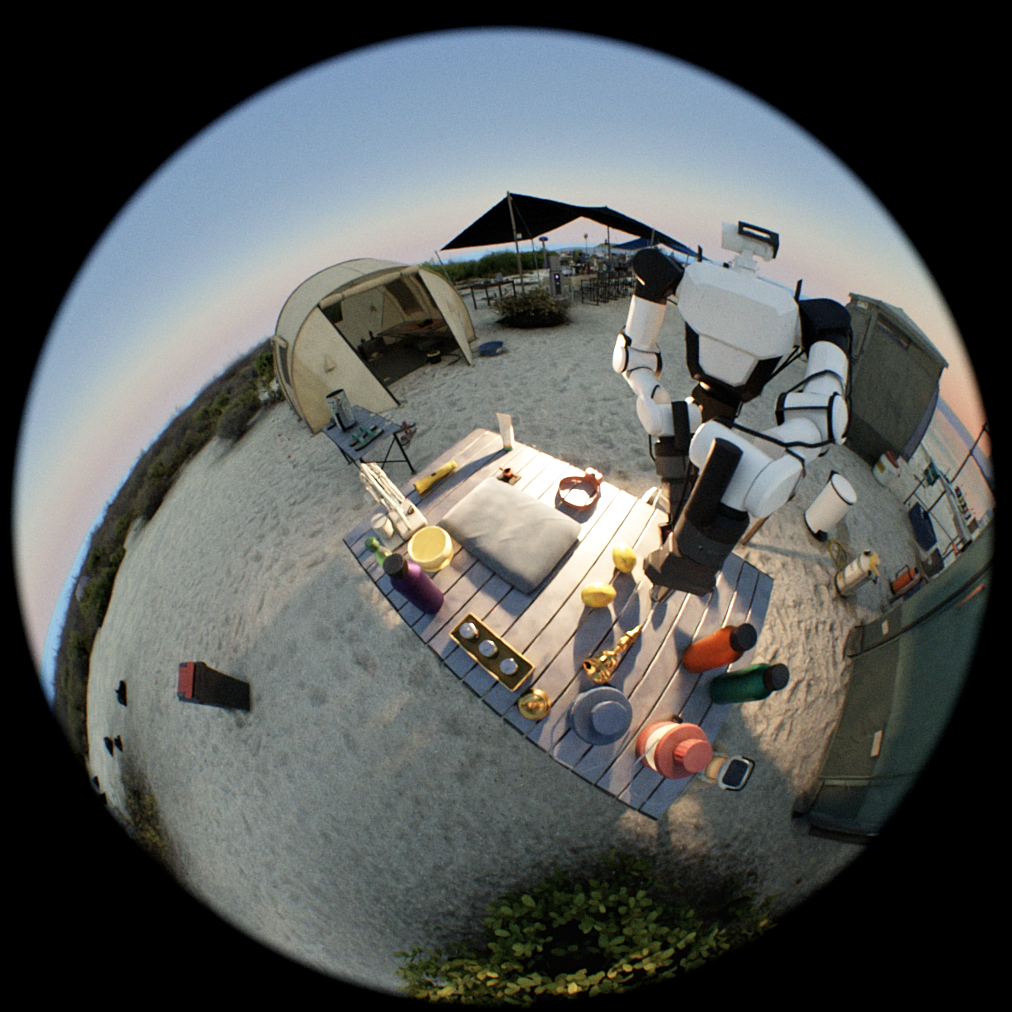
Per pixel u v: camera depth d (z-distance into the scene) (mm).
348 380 2641
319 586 1601
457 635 616
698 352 459
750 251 217
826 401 195
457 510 819
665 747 303
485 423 2391
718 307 336
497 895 424
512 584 666
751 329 313
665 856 432
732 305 310
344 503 2057
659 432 504
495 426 2338
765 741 640
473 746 969
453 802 794
